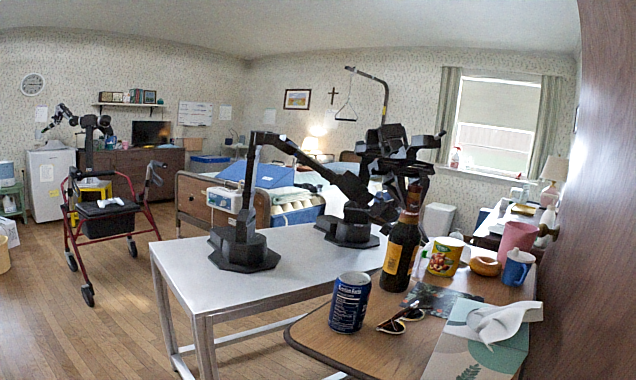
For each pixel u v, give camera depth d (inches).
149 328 56.48
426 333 21.16
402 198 25.11
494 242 44.91
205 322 26.60
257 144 32.55
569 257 26.70
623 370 9.84
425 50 125.79
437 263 31.12
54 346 43.06
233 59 172.76
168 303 41.92
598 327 15.48
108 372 41.42
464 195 129.77
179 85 151.59
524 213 64.57
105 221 67.30
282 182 80.71
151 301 66.38
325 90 157.37
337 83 152.89
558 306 25.05
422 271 32.13
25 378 31.73
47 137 106.01
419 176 26.43
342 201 92.97
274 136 32.25
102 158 115.42
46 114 102.43
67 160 101.94
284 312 69.99
